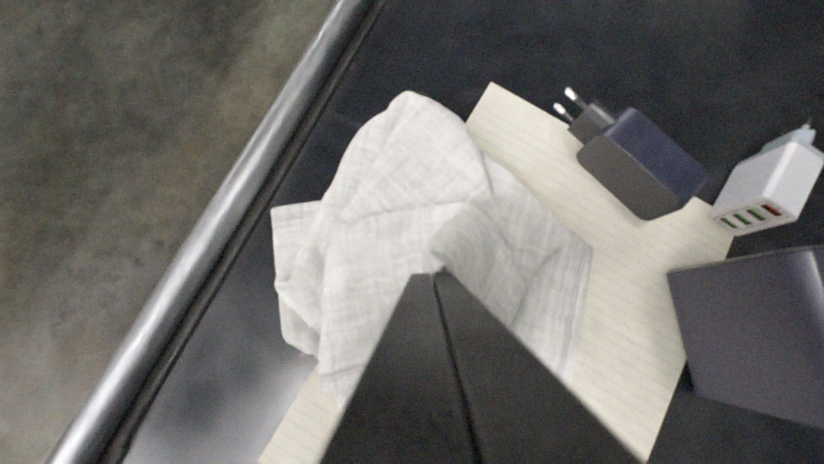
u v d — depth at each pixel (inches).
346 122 10.84
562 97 11.58
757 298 7.82
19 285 38.99
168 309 8.62
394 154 9.94
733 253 10.96
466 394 2.28
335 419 9.19
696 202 11.17
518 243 10.02
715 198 11.28
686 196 9.36
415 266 9.27
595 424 2.01
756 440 9.92
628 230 10.82
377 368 2.64
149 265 40.41
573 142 11.25
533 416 2.07
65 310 38.85
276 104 9.80
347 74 11.16
